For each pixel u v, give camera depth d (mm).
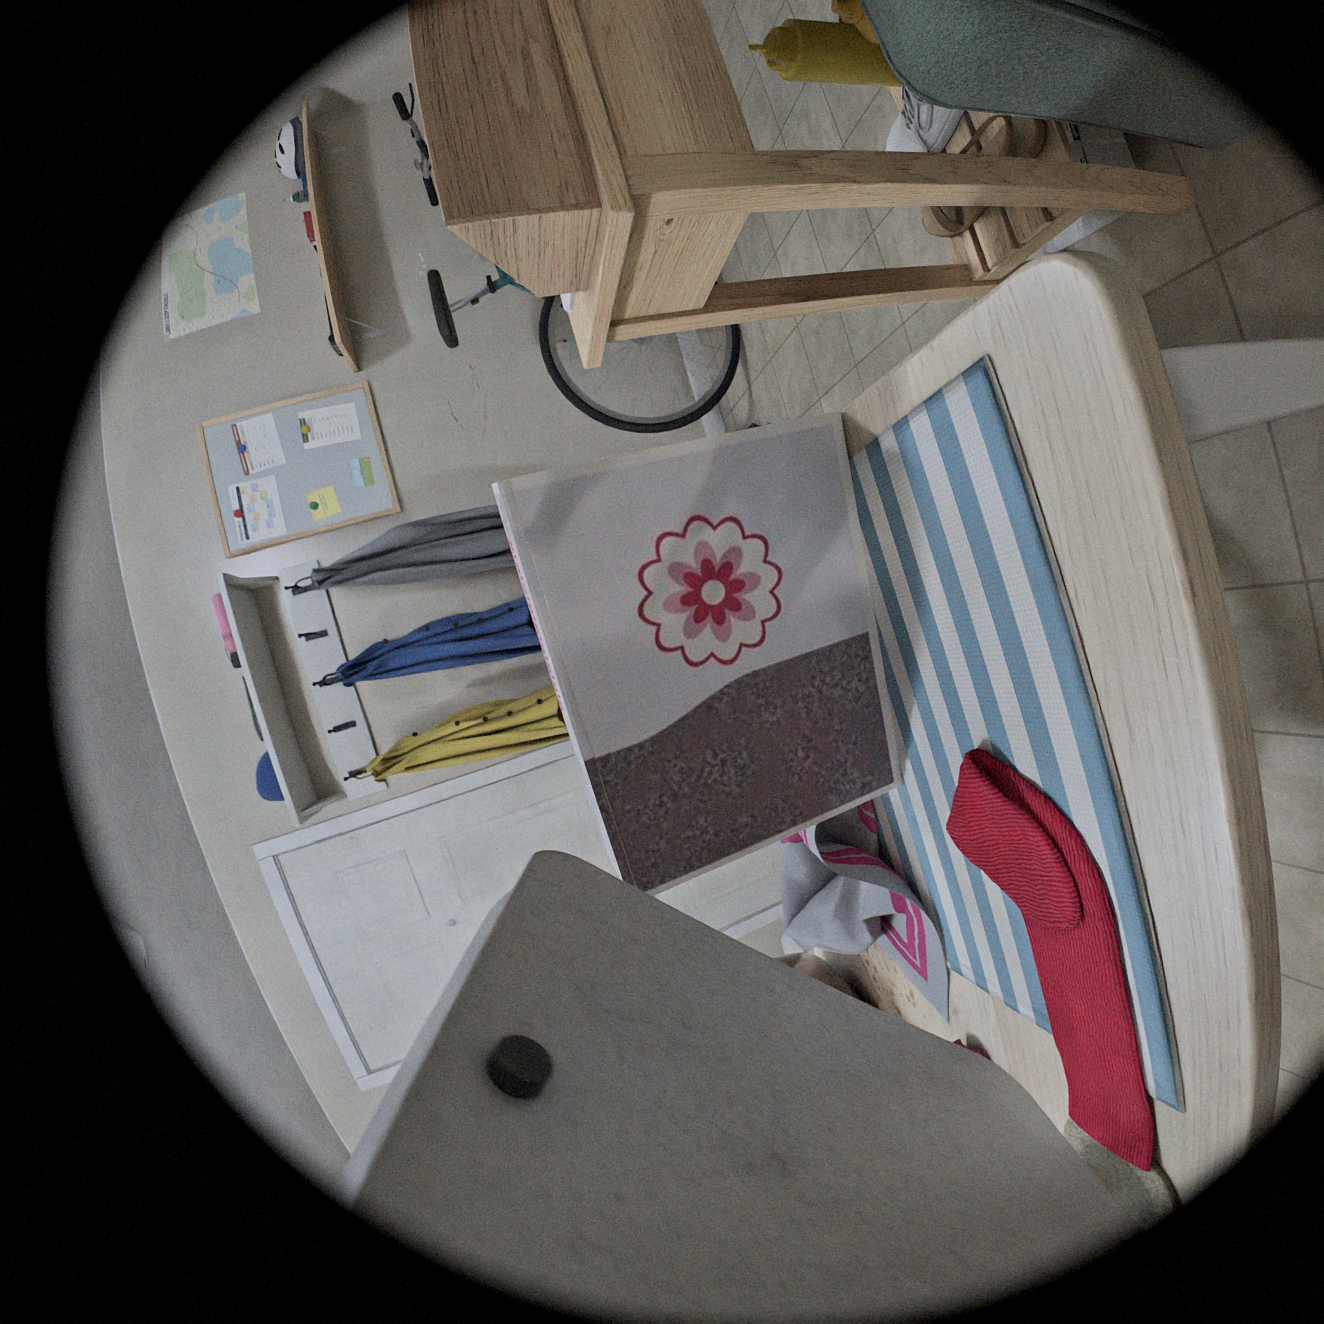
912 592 347
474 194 445
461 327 2242
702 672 353
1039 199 655
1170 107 457
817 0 1235
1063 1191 58
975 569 293
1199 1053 237
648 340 2038
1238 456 806
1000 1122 68
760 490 349
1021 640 278
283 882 1954
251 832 1935
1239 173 665
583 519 315
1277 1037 214
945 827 388
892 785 420
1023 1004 358
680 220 545
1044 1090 363
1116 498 214
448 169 438
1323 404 314
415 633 2009
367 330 2128
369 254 2133
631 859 355
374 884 2060
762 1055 58
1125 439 204
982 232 829
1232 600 875
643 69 488
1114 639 233
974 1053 86
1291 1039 906
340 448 2079
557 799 2285
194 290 1910
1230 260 725
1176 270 798
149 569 1855
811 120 1421
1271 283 687
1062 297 208
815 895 570
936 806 391
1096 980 284
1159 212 748
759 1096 51
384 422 2142
